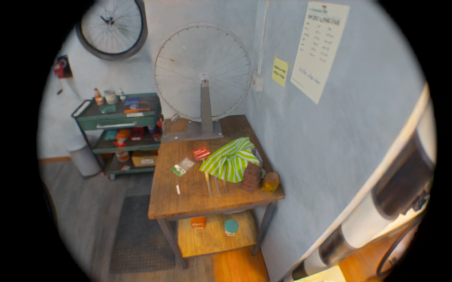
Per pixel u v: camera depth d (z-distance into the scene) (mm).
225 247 1167
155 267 1227
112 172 1719
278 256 1004
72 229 1343
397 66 304
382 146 363
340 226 565
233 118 1370
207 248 1153
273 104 918
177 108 1297
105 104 1553
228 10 972
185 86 1208
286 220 876
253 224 1313
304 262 800
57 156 1925
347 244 540
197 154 971
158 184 831
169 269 1231
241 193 823
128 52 1388
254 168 779
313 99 593
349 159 463
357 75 409
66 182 1736
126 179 1871
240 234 1247
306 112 643
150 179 1902
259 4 953
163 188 815
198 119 1135
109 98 1528
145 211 1591
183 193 802
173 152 1017
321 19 498
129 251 1292
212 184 854
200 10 943
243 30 1061
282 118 834
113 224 1457
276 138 917
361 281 1184
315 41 544
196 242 1179
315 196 628
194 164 952
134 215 1546
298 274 854
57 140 1800
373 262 1301
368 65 373
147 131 1855
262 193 831
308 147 650
